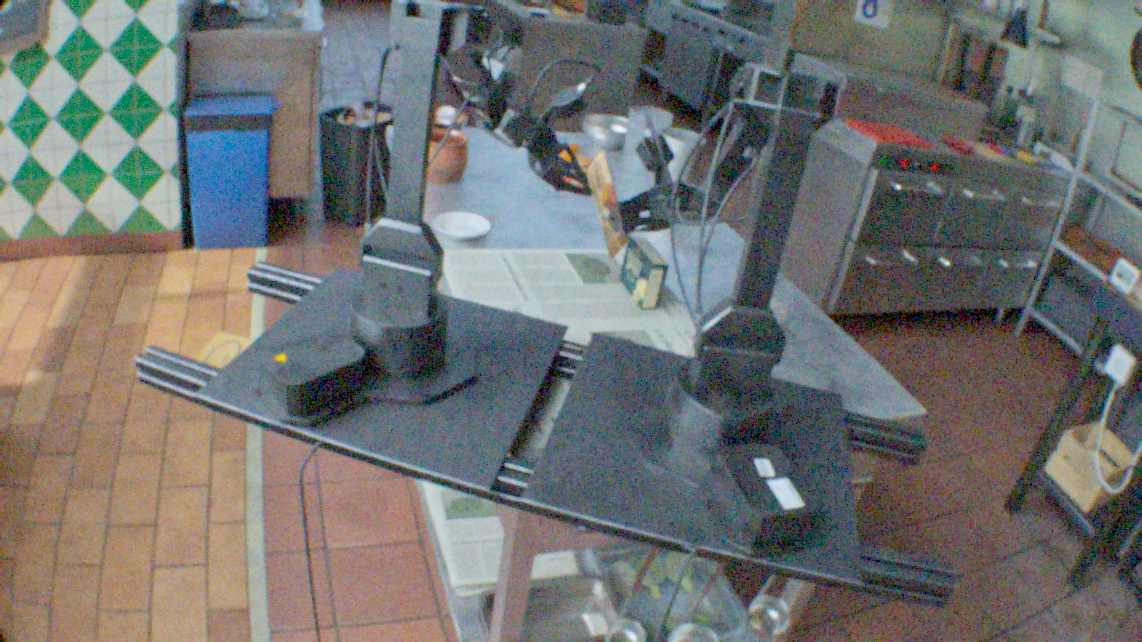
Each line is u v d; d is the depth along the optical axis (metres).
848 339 1.342
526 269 1.375
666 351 1.114
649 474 0.871
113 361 2.310
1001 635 1.854
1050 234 3.432
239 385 0.883
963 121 3.225
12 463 1.783
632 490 0.842
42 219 2.710
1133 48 2.884
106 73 2.536
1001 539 2.229
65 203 2.724
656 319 1.290
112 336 2.427
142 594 1.571
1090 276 3.499
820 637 1.824
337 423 0.858
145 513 1.794
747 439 0.870
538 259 1.418
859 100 2.980
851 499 0.880
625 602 1.155
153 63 2.597
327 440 0.830
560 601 1.467
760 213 0.798
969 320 3.704
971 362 3.295
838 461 0.943
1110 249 3.179
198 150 2.830
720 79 5.859
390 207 0.887
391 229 0.893
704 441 0.872
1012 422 2.885
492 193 1.672
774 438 0.951
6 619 1.307
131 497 1.828
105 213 2.822
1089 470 2.029
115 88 2.582
